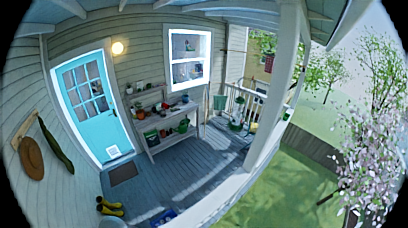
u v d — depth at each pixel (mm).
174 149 2328
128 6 914
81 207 532
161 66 1767
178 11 1416
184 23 1634
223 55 2577
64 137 829
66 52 629
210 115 3230
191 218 572
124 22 1035
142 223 1042
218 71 2716
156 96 1955
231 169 1968
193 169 1957
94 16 675
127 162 1903
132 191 1446
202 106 2869
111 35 1016
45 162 316
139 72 1560
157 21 1335
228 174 1881
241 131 2870
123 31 1097
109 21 885
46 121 489
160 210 1276
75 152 1013
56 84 694
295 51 398
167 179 1746
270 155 2201
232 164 2060
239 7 850
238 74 3304
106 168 1685
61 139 744
